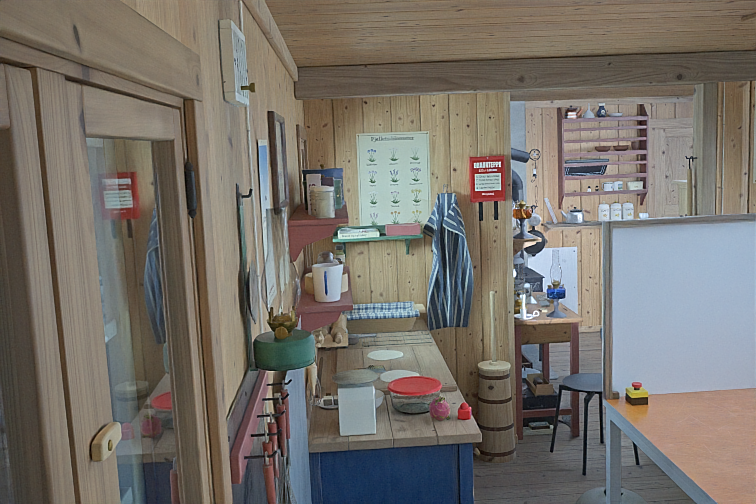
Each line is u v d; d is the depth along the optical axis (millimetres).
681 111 7017
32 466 461
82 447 515
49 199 480
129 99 684
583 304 7213
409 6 2066
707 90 3503
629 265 3026
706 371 3105
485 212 4414
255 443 1398
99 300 573
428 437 2639
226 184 1233
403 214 4388
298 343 1348
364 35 2550
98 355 564
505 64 3426
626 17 2404
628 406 2978
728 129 3535
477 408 4571
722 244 3037
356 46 2809
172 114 860
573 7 2186
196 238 935
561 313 4617
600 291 7205
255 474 1376
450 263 4377
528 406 4815
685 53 3465
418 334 4088
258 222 1686
